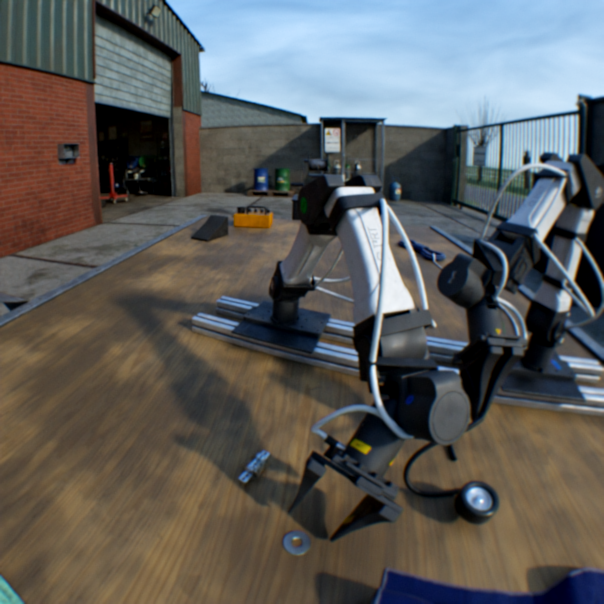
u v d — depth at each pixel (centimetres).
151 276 125.6
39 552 26.7
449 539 22.3
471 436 36.8
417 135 691.5
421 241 156.2
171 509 34.8
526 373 40.5
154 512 34.3
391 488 23.0
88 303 102.0
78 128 455.1
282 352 68.7
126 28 570.5
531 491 22.7
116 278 124.5
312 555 26.1
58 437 47.2
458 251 134.1
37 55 360.4
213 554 28.0
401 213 533.4
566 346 48.4
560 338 35.1
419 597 16.9
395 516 20.8
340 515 30.8
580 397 29.5
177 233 197.8
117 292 110.8
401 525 26.8
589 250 138.5
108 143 1040.3
